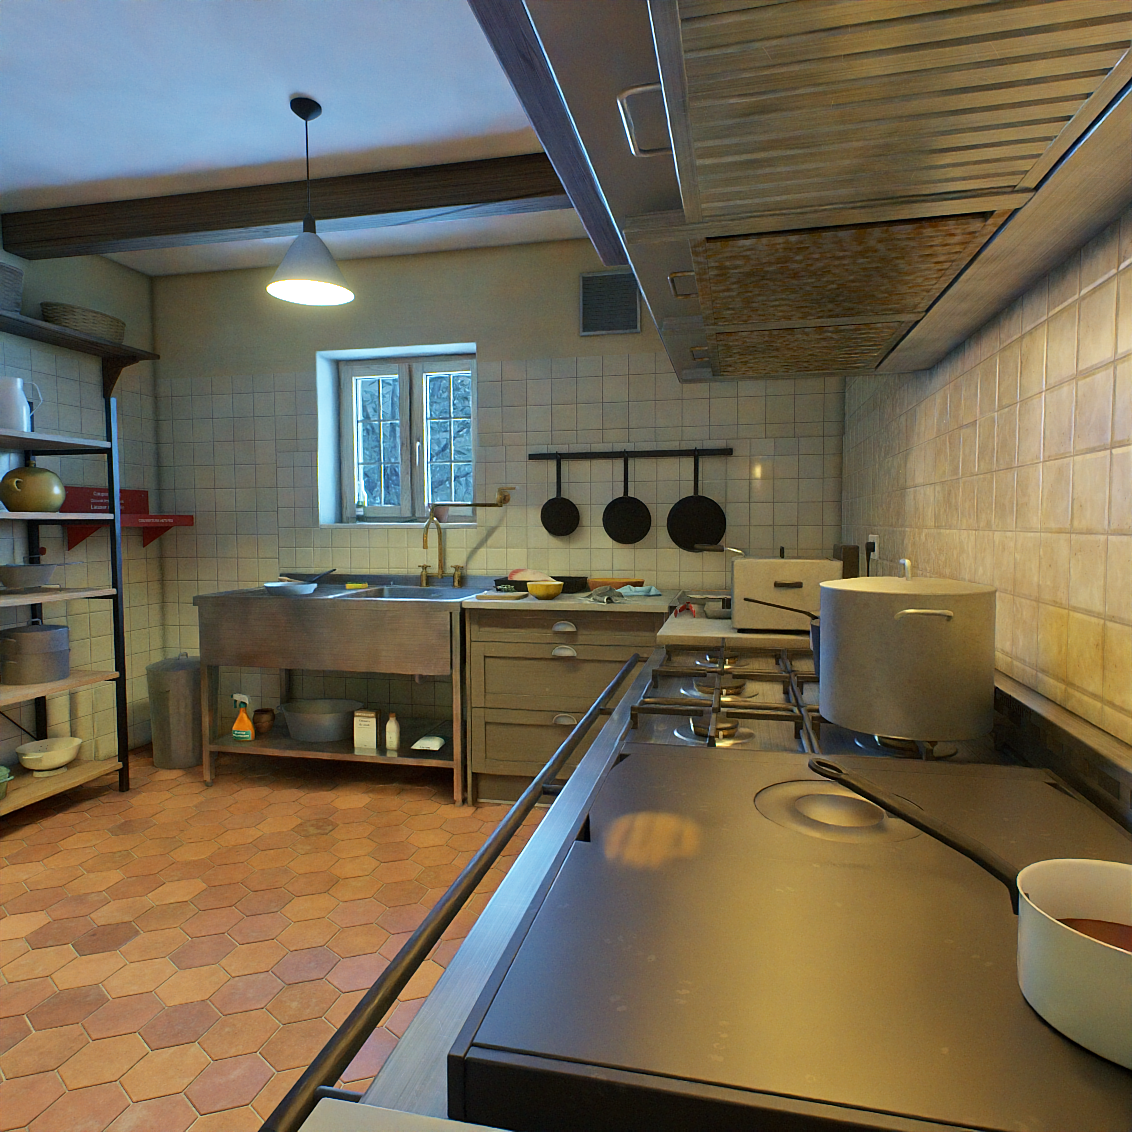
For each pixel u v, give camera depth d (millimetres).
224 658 3459
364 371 4196
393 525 3987
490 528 3858
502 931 683
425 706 4001
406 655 3255
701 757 1049
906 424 2137
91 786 3549
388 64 2290
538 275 3740
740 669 1795
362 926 2299
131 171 2981
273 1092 1637
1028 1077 448
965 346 1588
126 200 3242
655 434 3652
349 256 3917
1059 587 1116
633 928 609
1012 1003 515
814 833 794
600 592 3111
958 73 655
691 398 3605
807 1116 421
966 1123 414
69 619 3736
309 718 3520
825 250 1074
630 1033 485
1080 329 1056
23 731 3505
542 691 3166
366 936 2244
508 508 3831
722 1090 438
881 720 1142
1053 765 1021
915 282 1221
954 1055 466
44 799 3388
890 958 567
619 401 3683
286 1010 1909
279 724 3861
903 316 1405
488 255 3792
